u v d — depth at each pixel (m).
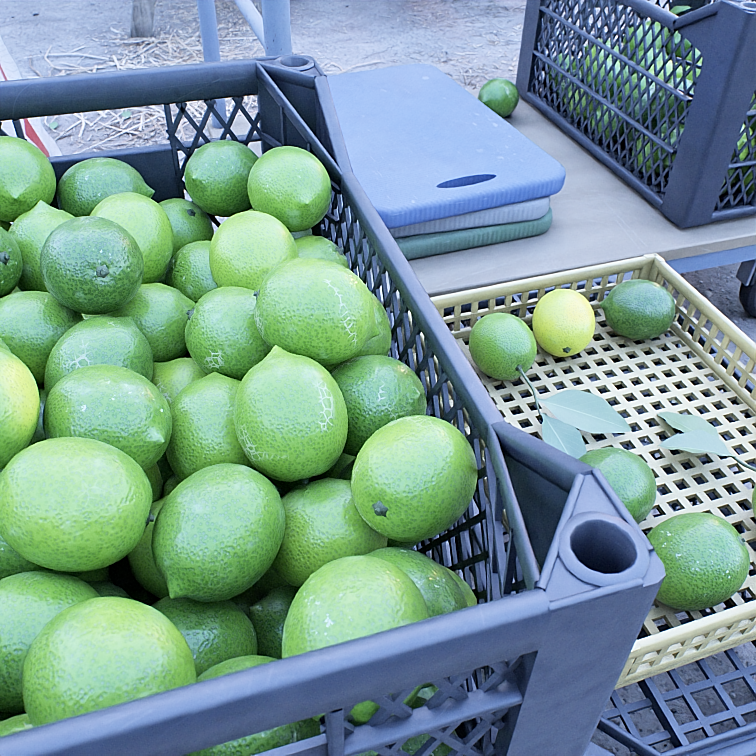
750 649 0.898
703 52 1.013
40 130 1.078
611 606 0.275
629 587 0.270
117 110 1.972
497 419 0.394
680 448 0.689
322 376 0.421
